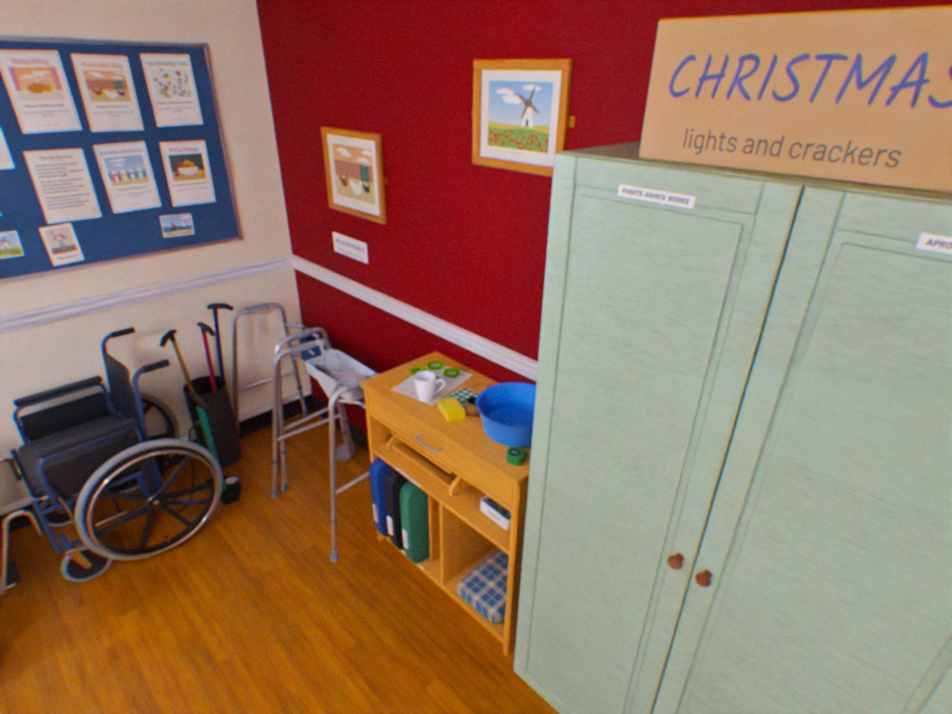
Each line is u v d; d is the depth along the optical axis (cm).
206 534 275.3
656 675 149.2
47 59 224.9
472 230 214.6
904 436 89.1
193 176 277.9
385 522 258.6
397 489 240.1
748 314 100.4
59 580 249.6
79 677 210.2
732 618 125.2
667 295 110.9
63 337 263.9
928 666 98.0
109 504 293.2
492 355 226.7
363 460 329.0
